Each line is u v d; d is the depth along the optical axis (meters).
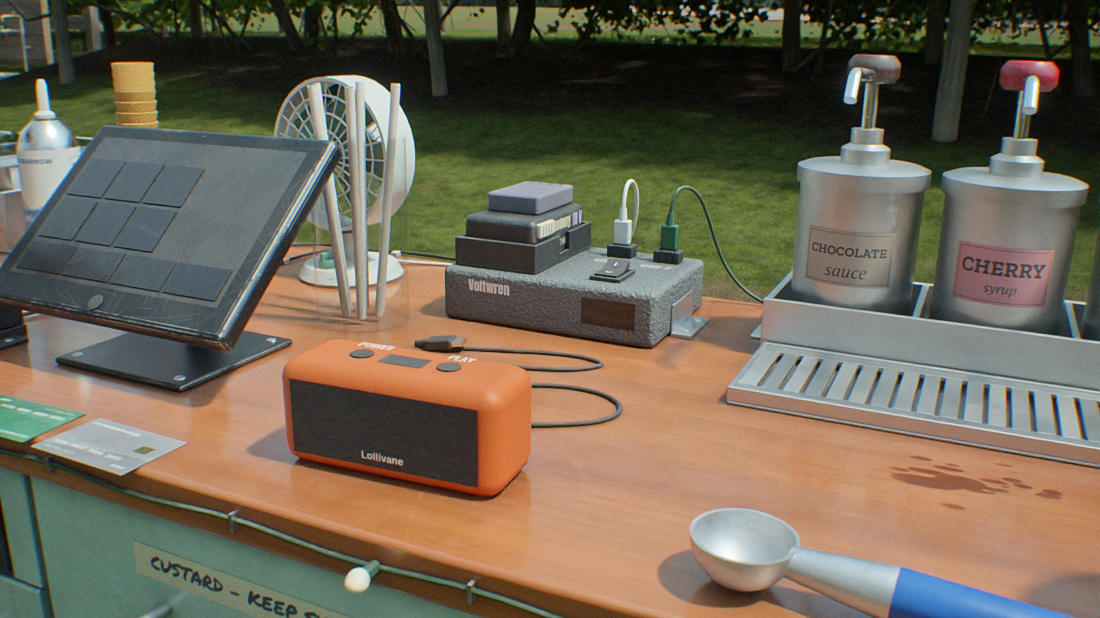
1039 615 0.398
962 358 0.736
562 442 0.627
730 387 0.693
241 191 0.723
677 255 0.898
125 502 0.590
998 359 0.724
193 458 0.592
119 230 0.737
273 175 0.723
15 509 0.667
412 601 0.519
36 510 0.652
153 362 0.743
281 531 0.535
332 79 0.950
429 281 1.021
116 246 0.728
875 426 0.654
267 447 0.611
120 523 0.614
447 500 0.547
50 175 1.021
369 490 0.557
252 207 0.709
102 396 0.688
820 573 0.437
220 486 0.557
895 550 0.500
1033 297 0.718
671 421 0.664
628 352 0.806
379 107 0.944
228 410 0.668
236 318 0.655
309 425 0.575
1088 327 0.732
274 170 0.726
